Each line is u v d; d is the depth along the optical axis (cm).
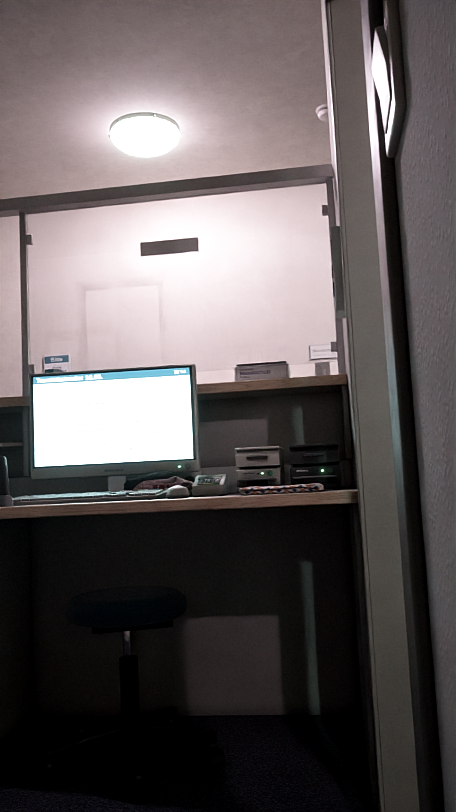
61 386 233.9
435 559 49.0
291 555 247.2
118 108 343.3
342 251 168.9
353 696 239.8
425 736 53.3
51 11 272.1
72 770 202.8
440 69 35.5
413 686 58.0
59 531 259.5
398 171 56.0
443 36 34.2
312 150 396.6
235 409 254.9
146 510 178.5
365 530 161.7
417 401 53.3
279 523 248.8
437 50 36.0
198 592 250.4
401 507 58.4
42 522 260.7
